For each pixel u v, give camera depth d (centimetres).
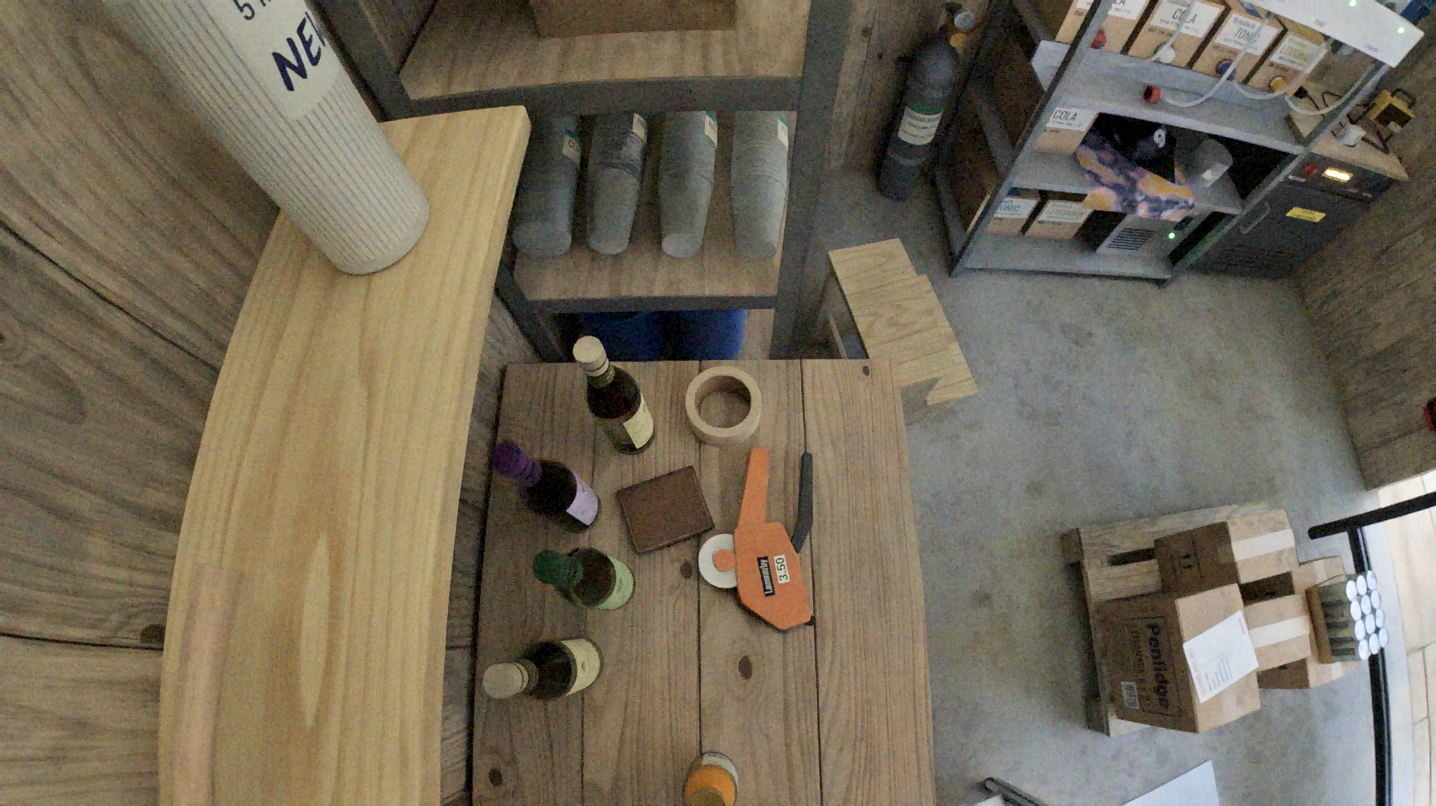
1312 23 84.2
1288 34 102.4
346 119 25.8
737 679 67.7
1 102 13.1
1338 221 155.0
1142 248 184.9
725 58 49.0
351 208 29.1
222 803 21.7
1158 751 135.7
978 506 163.5
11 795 11.7
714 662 68.4
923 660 68.9
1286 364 185.9
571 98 49.1
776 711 66.4
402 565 27.5
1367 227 160.1
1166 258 190.4
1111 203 151.4
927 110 163.2
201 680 18.7
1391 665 140.0
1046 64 125.2
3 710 12.9
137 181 23.2
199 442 29.6
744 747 64.6
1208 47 112.4
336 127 25.3
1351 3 75.8
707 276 84.5
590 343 54.8
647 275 84.3
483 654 67.6
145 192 24.0
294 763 23.1
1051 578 155.6
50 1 14.0
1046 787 133.4
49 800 13.9
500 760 62.7
